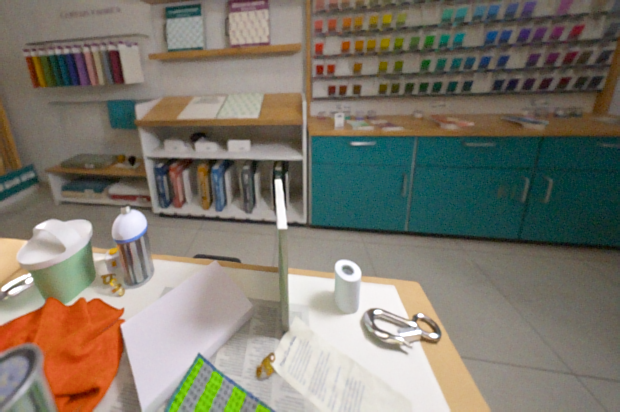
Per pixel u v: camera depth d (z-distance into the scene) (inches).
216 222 72.41
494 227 55.79
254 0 65.91
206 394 12.51
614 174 48.86
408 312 16.03
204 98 73.65
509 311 43.35
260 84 73.43
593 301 44.22
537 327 40.64
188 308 16.09
